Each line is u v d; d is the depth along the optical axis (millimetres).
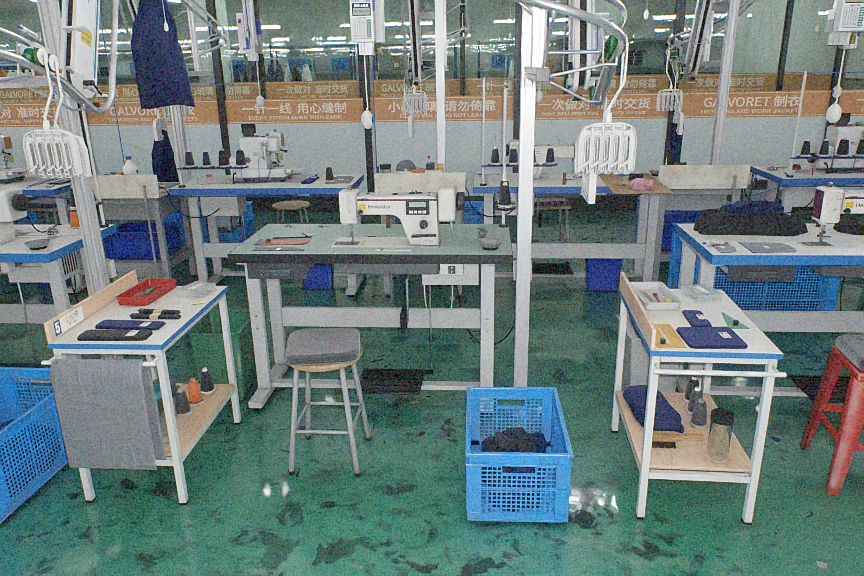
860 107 6586
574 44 2482
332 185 4399
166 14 3201
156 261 4573
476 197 7133
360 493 2479
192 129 7159
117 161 7335
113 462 2291
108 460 2290
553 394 2611
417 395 3204
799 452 2681
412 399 3167
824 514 2316
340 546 2208
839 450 2375
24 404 3193
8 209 2988
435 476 2572
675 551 2156
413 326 3331
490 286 2946
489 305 2975
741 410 3009
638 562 2112
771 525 2266
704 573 2061
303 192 4337
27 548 2228
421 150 7046
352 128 7027
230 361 2878
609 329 3940
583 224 6489
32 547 2232
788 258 2655
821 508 2347
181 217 5430
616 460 2652
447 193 2806
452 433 2869
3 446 2352
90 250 3101
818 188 2761
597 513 2344
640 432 2470
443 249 2831
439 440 2818
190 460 2710
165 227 4911
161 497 2479
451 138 6983
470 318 3294
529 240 2928
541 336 3859
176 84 3326
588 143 2343
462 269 2778
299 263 2833
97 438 2264
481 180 4475
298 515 2365
